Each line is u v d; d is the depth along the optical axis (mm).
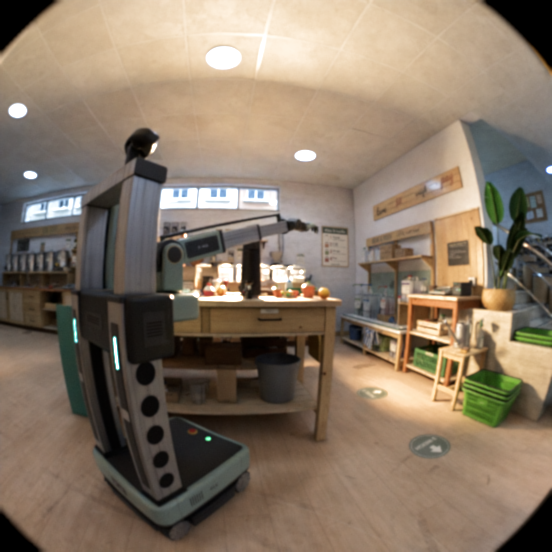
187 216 4277
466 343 1595
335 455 1203
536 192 2633
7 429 706
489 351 1488
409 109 1984
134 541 448
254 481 996
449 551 271
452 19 558
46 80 1015
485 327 1571
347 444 1305
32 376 1602
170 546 485
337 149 3200
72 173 3246
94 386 733
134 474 653
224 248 1050
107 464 659
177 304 796
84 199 729
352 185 4536
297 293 1567
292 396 1540
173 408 1329
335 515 720
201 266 1938
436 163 2410
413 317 2623
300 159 3605
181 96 2004
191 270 1772
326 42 1291
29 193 3459
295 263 4567
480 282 1909
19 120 1320
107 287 817
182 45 1279
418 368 2283
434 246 2635
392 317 3084
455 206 2218
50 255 3570
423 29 833
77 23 556
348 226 4729
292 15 1022
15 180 2669
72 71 1108
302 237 4587
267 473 1066
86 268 745
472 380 1296
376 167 3621
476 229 1566
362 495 826
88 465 829
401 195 3204
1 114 978
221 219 4369
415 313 2628
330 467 1093
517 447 675
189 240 926
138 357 548
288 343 3929
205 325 1280
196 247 949
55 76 1041
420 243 2901
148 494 551
